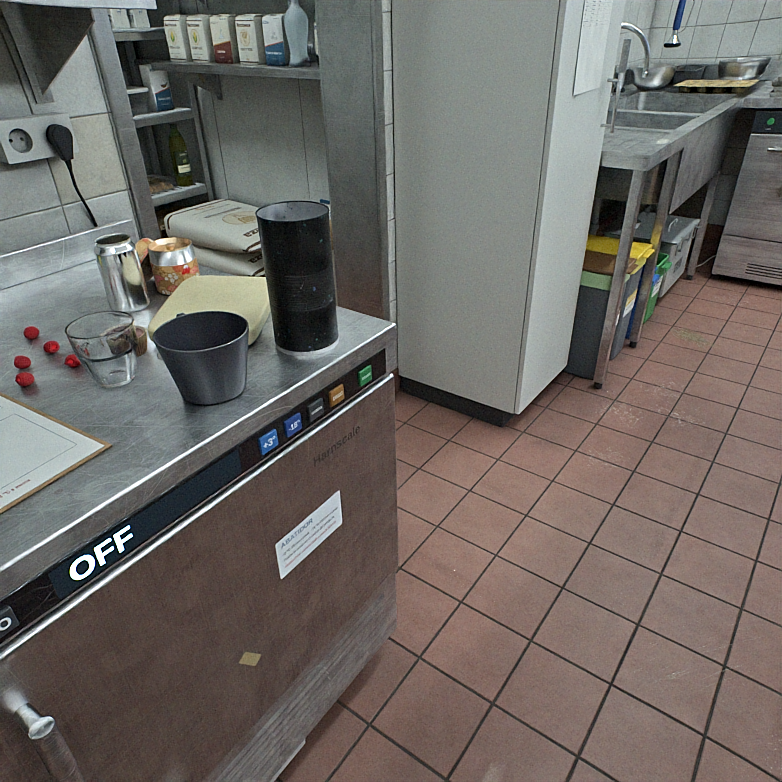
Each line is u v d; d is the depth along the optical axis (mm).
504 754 1304
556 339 2305
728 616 1581
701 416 2332
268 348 937
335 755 1310
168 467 703
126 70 3133
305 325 888
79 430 756
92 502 650
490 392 2248
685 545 1787
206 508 782
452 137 1891
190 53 2686
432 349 2321
